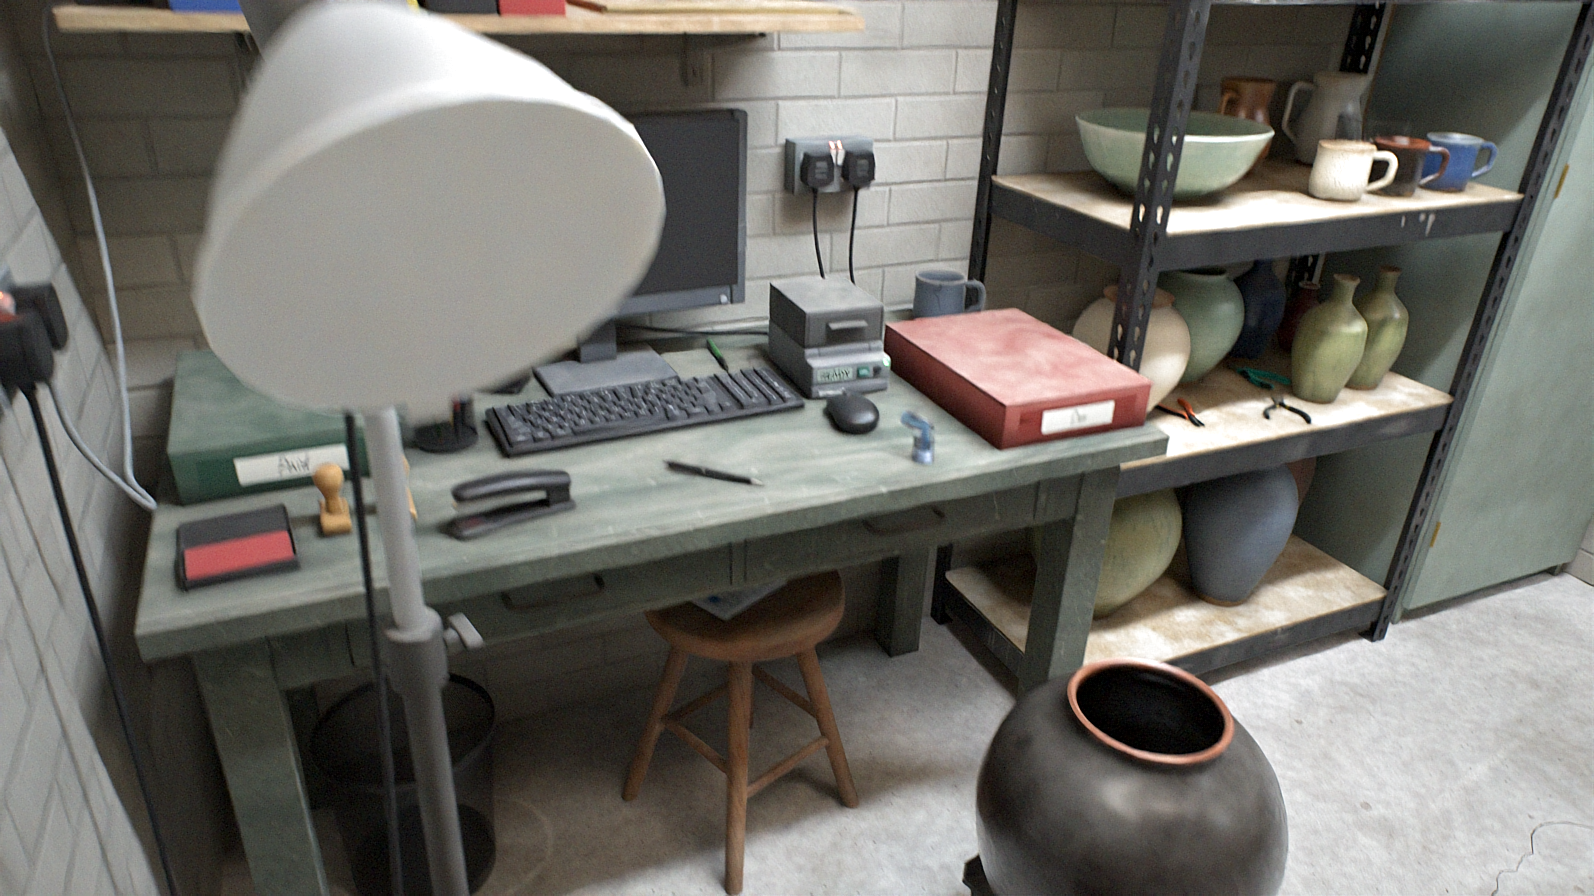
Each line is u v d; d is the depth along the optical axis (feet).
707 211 5.317
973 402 4.932
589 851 5.751
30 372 2.803
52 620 3.346
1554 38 6.358
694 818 5.987
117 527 4.470
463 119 1.421
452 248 1.626
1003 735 4.462
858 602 7.500
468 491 3.898
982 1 5.959
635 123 4.975
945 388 5.146
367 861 5.140
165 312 4.913
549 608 4.188
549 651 6.582
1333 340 6.542
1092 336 6.110
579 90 5.257
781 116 5.749
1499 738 6.850
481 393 5.182
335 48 1.510
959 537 4.963
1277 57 7.004
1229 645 7.024
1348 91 6.748
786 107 5.739
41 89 4.387
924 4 5.822
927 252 6.506
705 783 6.233
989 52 6.110
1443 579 7.855
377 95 1.399
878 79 5.894
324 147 1.350
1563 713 7.102
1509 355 6.998
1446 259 7.148
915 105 6.055
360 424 4.284
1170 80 4.924
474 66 1.478
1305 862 5.861
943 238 6.512
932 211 6.398
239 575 3.646
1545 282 6.821
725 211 5.361
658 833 5.879
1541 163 6.237
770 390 5.161
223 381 4.627
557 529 4.042
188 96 4.602
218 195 1.478
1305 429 6.426
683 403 4.982
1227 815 3.951
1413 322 7.429
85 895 3.217
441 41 1.521
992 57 6.111
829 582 5.512
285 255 1.472
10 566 3.039
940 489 4.560
